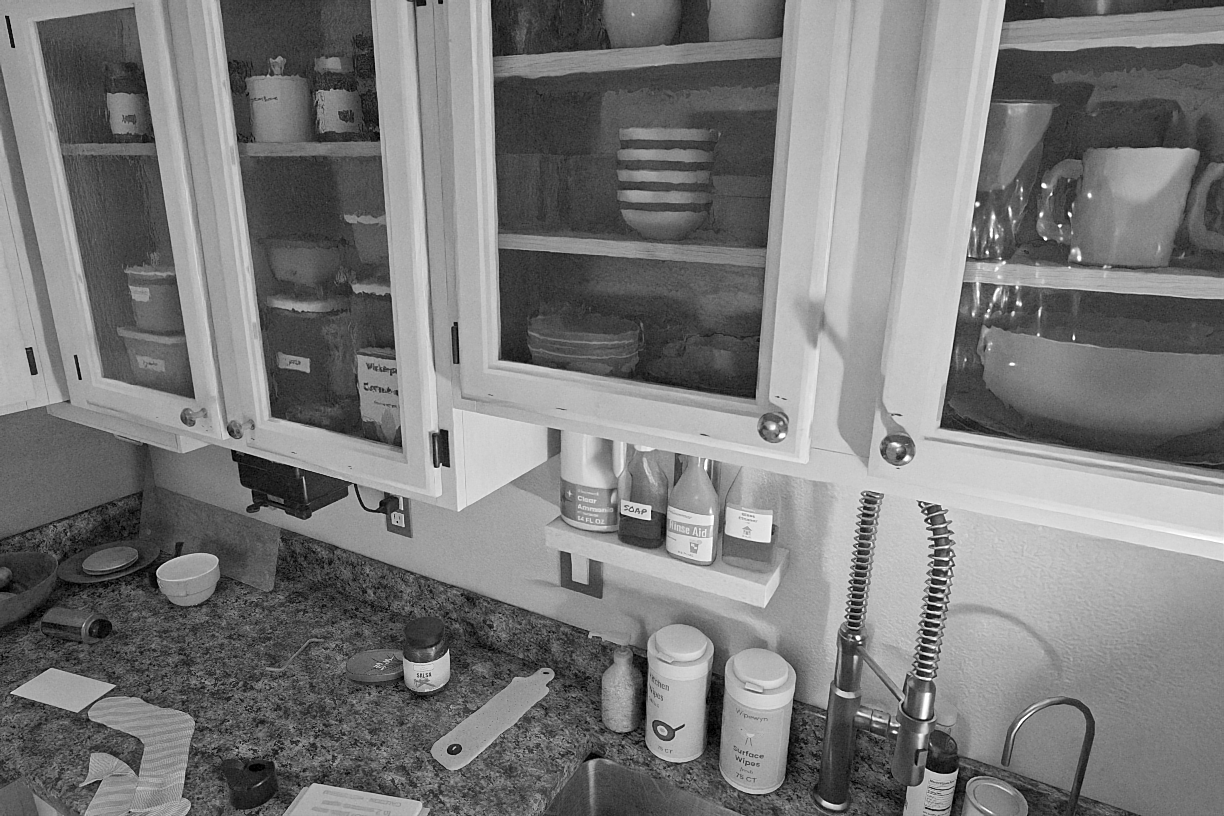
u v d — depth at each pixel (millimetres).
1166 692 939
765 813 1124
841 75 646
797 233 693
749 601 1053
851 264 696
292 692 1341
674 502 1076
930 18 602
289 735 1238
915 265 652
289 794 1121
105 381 1345
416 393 978
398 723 1270
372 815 1065
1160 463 610
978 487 674
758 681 1088
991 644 1028
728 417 774
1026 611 995
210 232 1123
